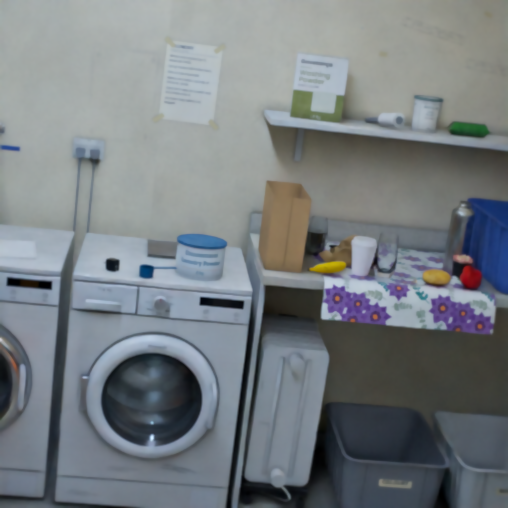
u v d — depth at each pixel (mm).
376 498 3805
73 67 3892
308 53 3826
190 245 3509
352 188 4091
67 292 3877
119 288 3459
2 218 4020
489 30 3970
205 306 3498
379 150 4060
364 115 4020
